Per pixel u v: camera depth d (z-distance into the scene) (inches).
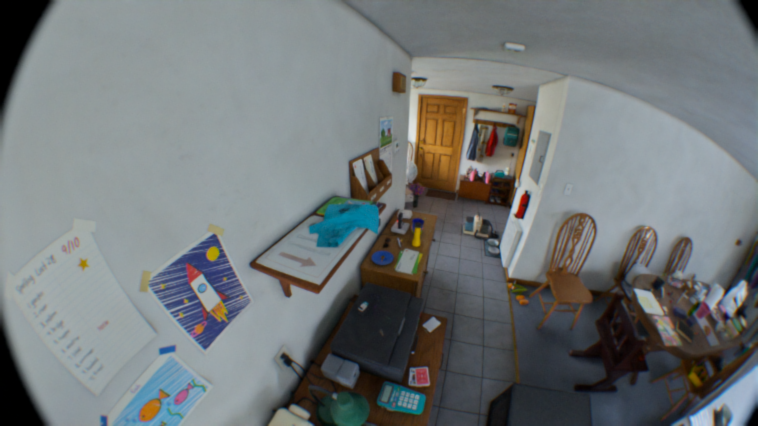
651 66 20.13
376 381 33.69
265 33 16.34
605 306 75.55
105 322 6.66
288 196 26.71
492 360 61.86
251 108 18.22
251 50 15.74
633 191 58.04
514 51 40.89
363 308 39.16
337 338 34.80
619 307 42.24
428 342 41.18
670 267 56.90
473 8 25.69
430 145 178.12
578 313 65.41
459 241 124.22
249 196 20.61
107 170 7.10
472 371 59.03
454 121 163.44
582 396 34.08
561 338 65.71
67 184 4.25
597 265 76.36
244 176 19.50
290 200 27.23
